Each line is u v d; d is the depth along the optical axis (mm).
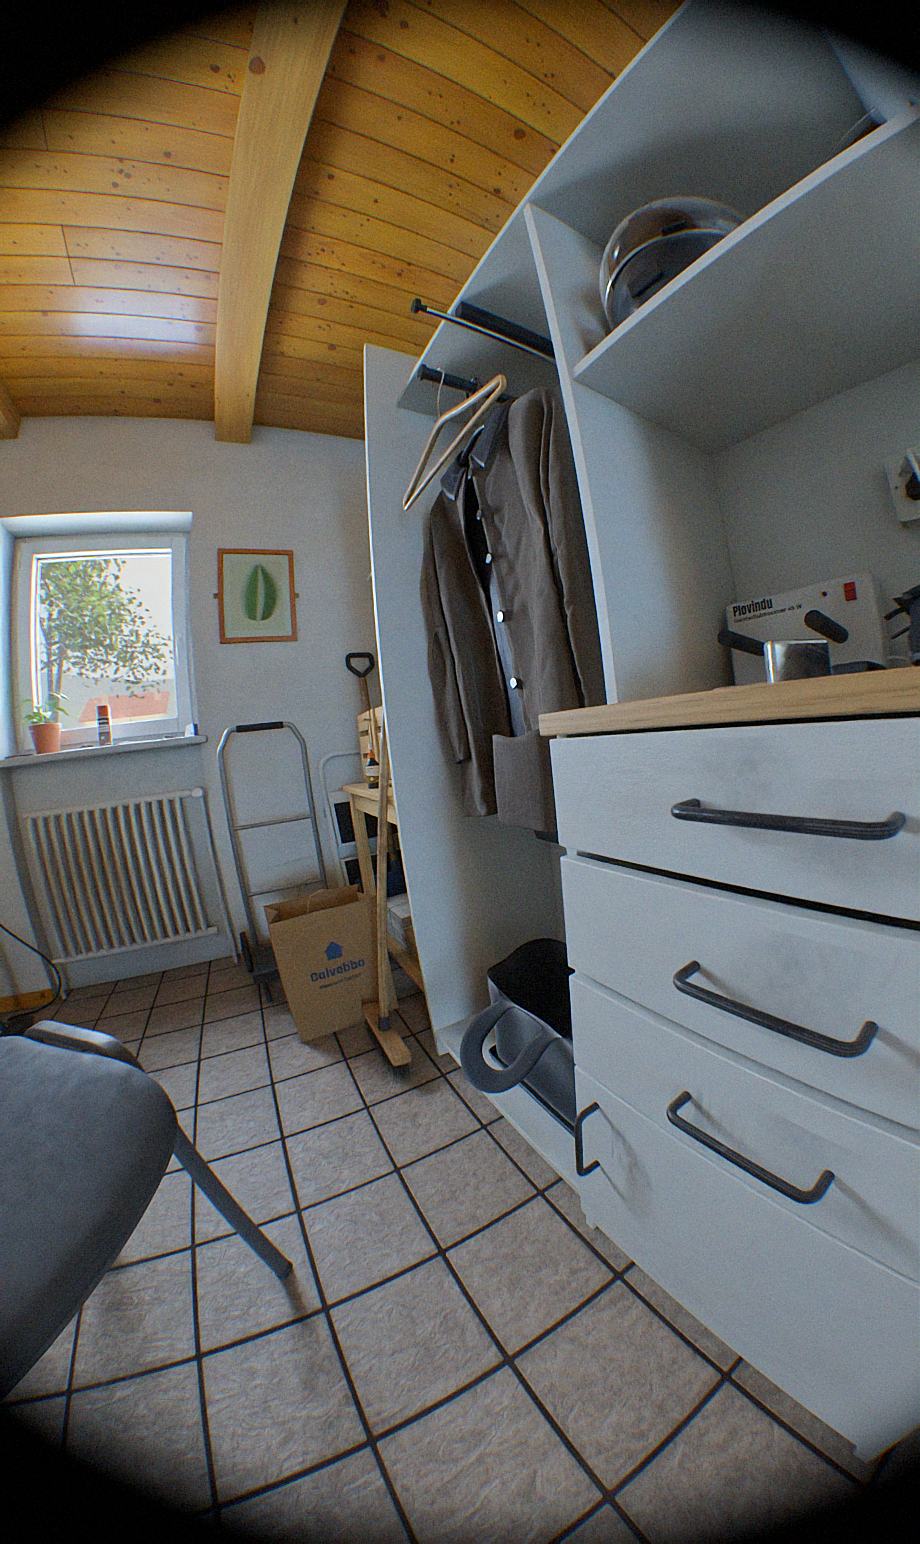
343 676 1827
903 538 429
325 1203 587
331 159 548
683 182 370
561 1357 325
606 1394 270
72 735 1348
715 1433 199
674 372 440
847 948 220
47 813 1197
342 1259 479
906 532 424
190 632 1611
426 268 939
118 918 1324
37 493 1087
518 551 676
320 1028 1120
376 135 507
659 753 334
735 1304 273
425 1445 219
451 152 576
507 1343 350
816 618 406
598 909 418
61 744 1324
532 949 992
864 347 342
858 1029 211
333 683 1804
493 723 881
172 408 1280
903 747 187
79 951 1306
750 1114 278
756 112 238
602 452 487
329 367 1304
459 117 487
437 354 766
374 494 914
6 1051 361
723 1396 239
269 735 1665
